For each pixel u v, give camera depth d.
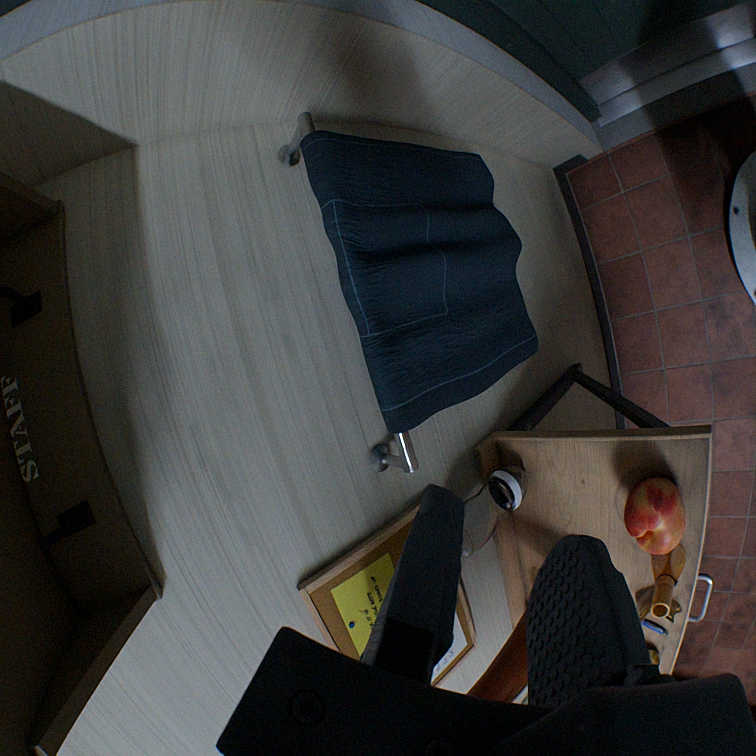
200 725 0.253
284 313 0.392
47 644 0.113
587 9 0.340
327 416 0.414
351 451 0.428
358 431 0.437
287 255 0.398
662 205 0.735
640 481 0.342
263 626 0.334
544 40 0.463
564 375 0.764
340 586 0.384
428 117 0.519
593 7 0.329
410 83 0.407
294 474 0.382
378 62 0.343
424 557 0.061
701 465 0.259
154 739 0.207
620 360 1.063
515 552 0.590
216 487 0.328
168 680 0.248
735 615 0.626
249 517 0.345
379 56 0.331
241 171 0.365
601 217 0.952
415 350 0.390
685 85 0.463
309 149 0.331
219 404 0.339
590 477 0.414
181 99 0.258
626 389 1.072
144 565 0.252
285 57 0.278
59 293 0.216
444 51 0.345
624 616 0.051
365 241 0.366
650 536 0.282
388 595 0.059
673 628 0.299
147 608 0.230
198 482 0.316
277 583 0.353
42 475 0.193
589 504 0.424
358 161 0.354
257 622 0.330
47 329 0.207
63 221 0.219
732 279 0.590
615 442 0.367
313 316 0.414
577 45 0.468
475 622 0.539
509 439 0.535
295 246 0.405
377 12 0.270
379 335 0.363
